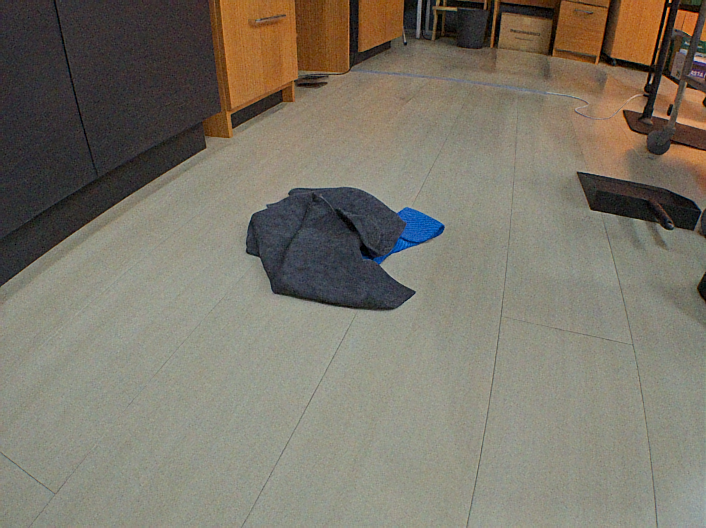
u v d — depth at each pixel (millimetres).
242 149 1089
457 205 838
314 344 537
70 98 614
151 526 341
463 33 2635
